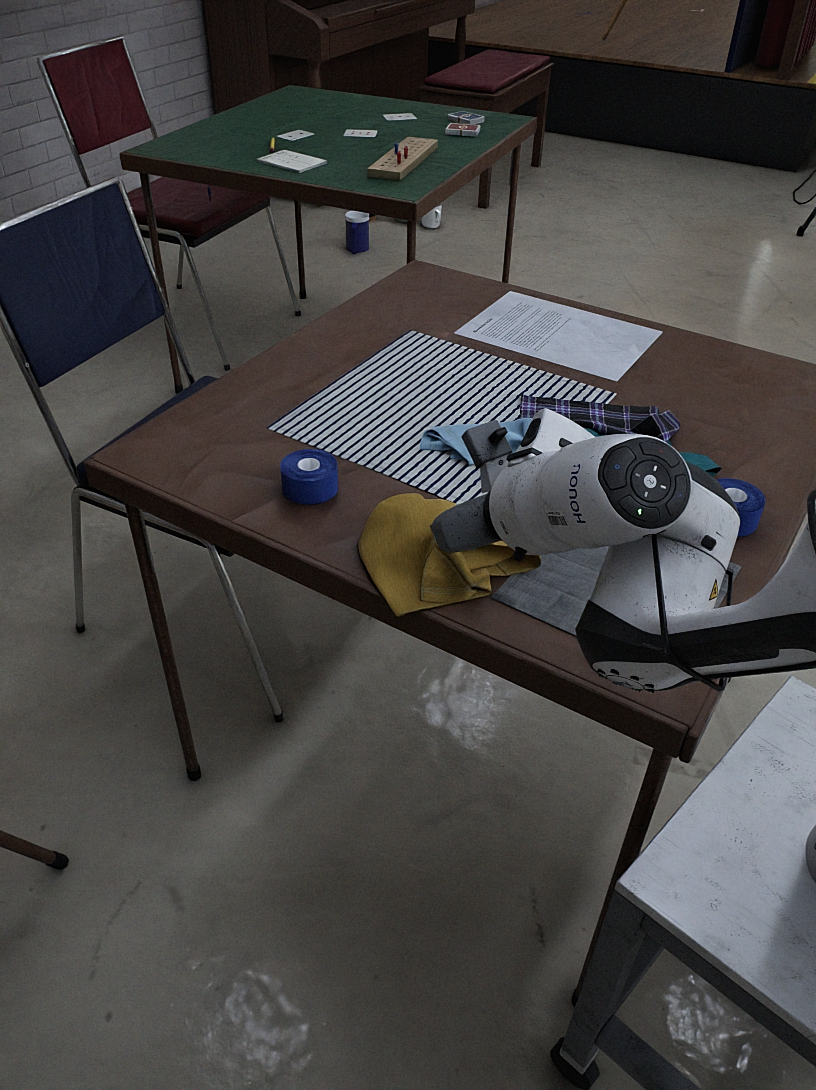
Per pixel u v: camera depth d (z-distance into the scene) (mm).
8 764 1680
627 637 677
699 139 4719
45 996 1351
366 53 4355
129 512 1251
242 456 1213
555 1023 1330
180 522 1151
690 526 674
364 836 1572
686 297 3352
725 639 599
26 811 1602
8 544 2184
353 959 1402
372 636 1954
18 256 1535
